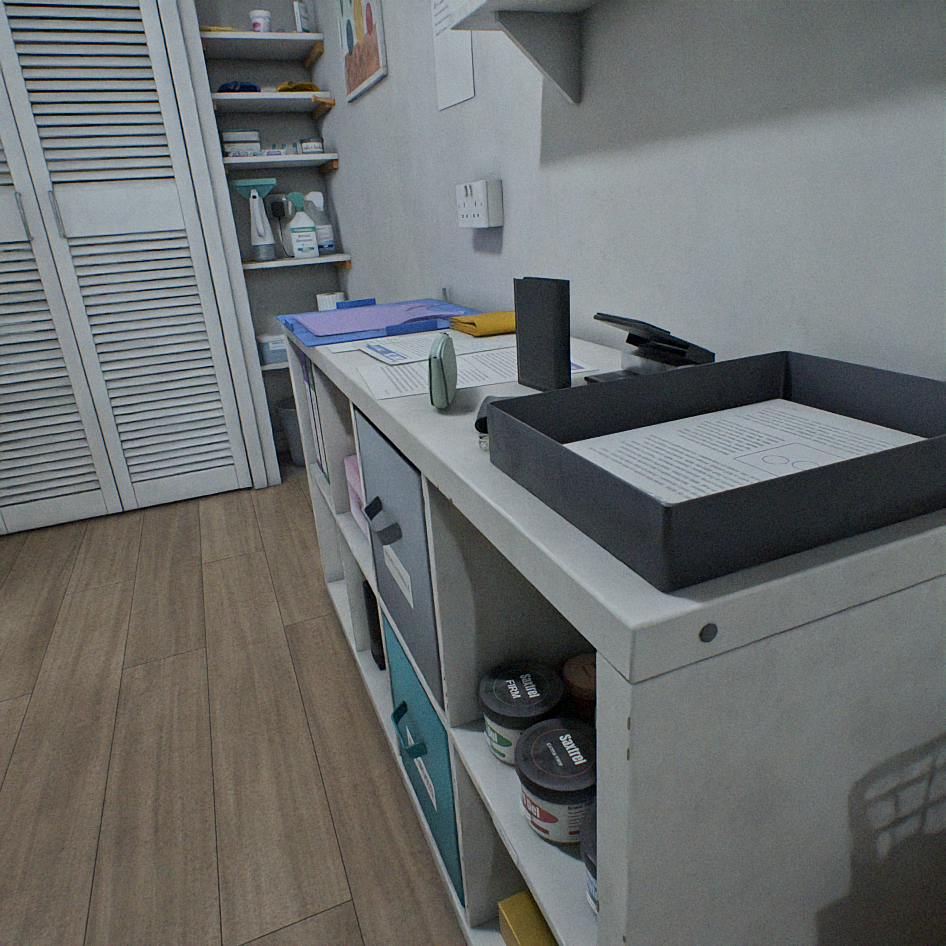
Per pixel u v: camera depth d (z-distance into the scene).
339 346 1.175
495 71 1.229
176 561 2.124
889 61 0.572
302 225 2.546
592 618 0.392
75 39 2.037
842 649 0.428
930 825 0.550
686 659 0.375
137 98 2.139
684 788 0.410
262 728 1.393
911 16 0.549
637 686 0.367
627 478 0.515
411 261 1.916
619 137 0.931
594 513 0.433
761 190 0.723
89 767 1.323
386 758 1.293
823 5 0.617
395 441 0.767
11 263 2.159
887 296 0.614
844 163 0.628
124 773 1.302
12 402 2.444
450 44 1.382
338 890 1.045
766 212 0.722
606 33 0.914
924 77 0.548
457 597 0.757
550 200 1.136
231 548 2.184
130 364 2.368
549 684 0.758
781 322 0.732
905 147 0.573
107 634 1.761
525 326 0.800
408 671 0.996
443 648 0.771
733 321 0.798
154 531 2.348
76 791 1.268
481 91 1.297
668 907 0.443
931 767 0.520
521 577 0.782
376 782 1.240
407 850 1.103
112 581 2.029
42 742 1.398
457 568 0.745
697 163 0.803
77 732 1.419
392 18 1.676
